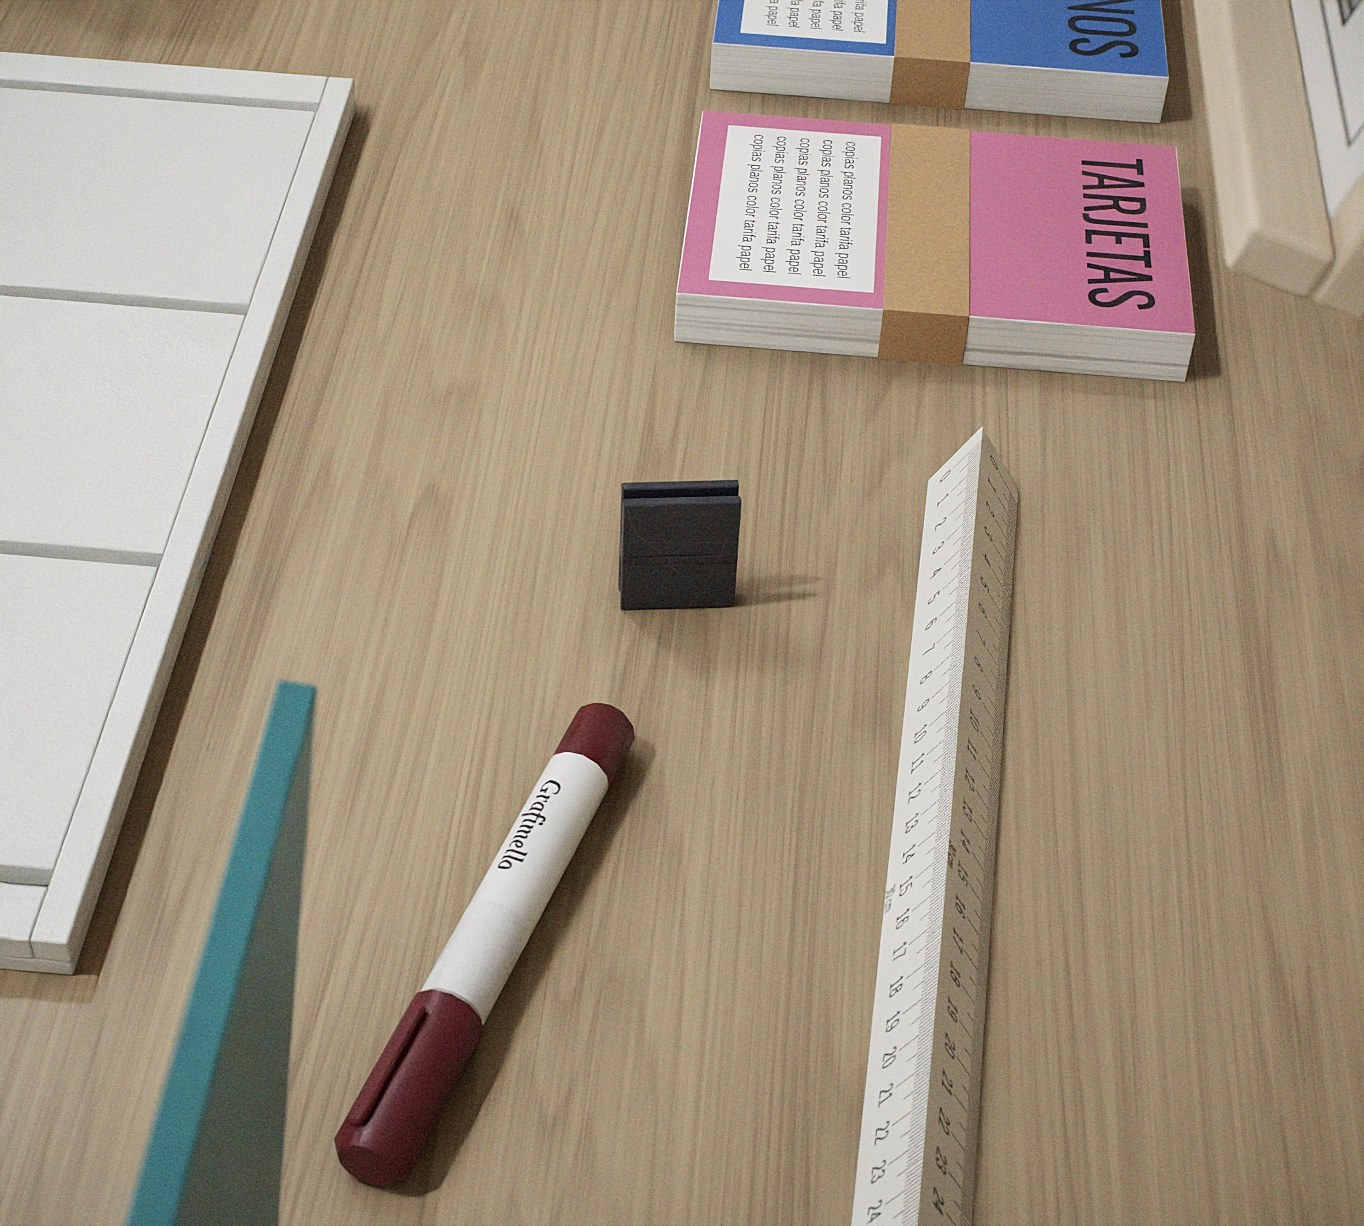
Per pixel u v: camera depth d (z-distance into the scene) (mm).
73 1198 535
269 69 856
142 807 615
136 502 677
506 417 727
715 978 583
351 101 830
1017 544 695
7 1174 538
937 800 603
